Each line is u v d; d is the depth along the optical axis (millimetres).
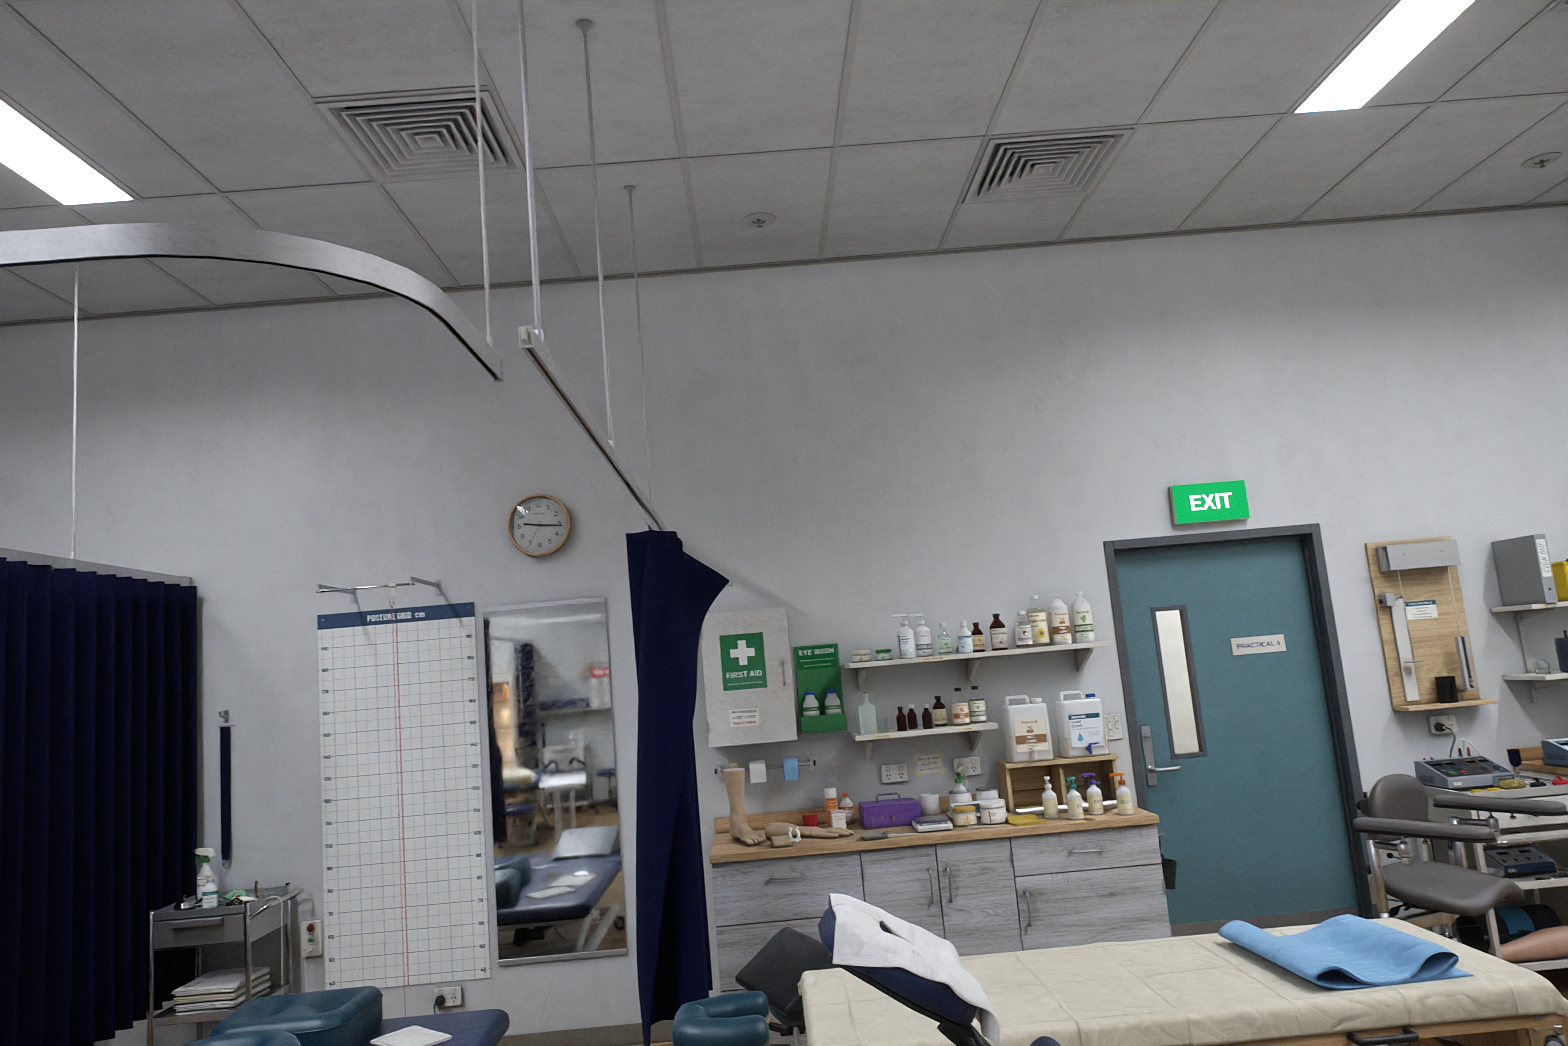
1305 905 4947
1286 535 5138
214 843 4847
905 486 5130
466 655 4980
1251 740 5056
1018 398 5201
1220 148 4443
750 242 4996
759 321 5244
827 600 5044
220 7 3019
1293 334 5266
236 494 5086
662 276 5272
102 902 4127
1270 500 5141
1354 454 5180
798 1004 3397
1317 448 5182
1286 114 4187
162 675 4617
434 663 4973
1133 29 3518
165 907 4496
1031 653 5019
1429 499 5151
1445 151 4660
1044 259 5309
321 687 4950
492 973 4779
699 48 3415
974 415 5186
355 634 4988
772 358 5217
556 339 5218
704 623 4817
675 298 5256
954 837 4309
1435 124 4393
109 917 4128
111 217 4209
